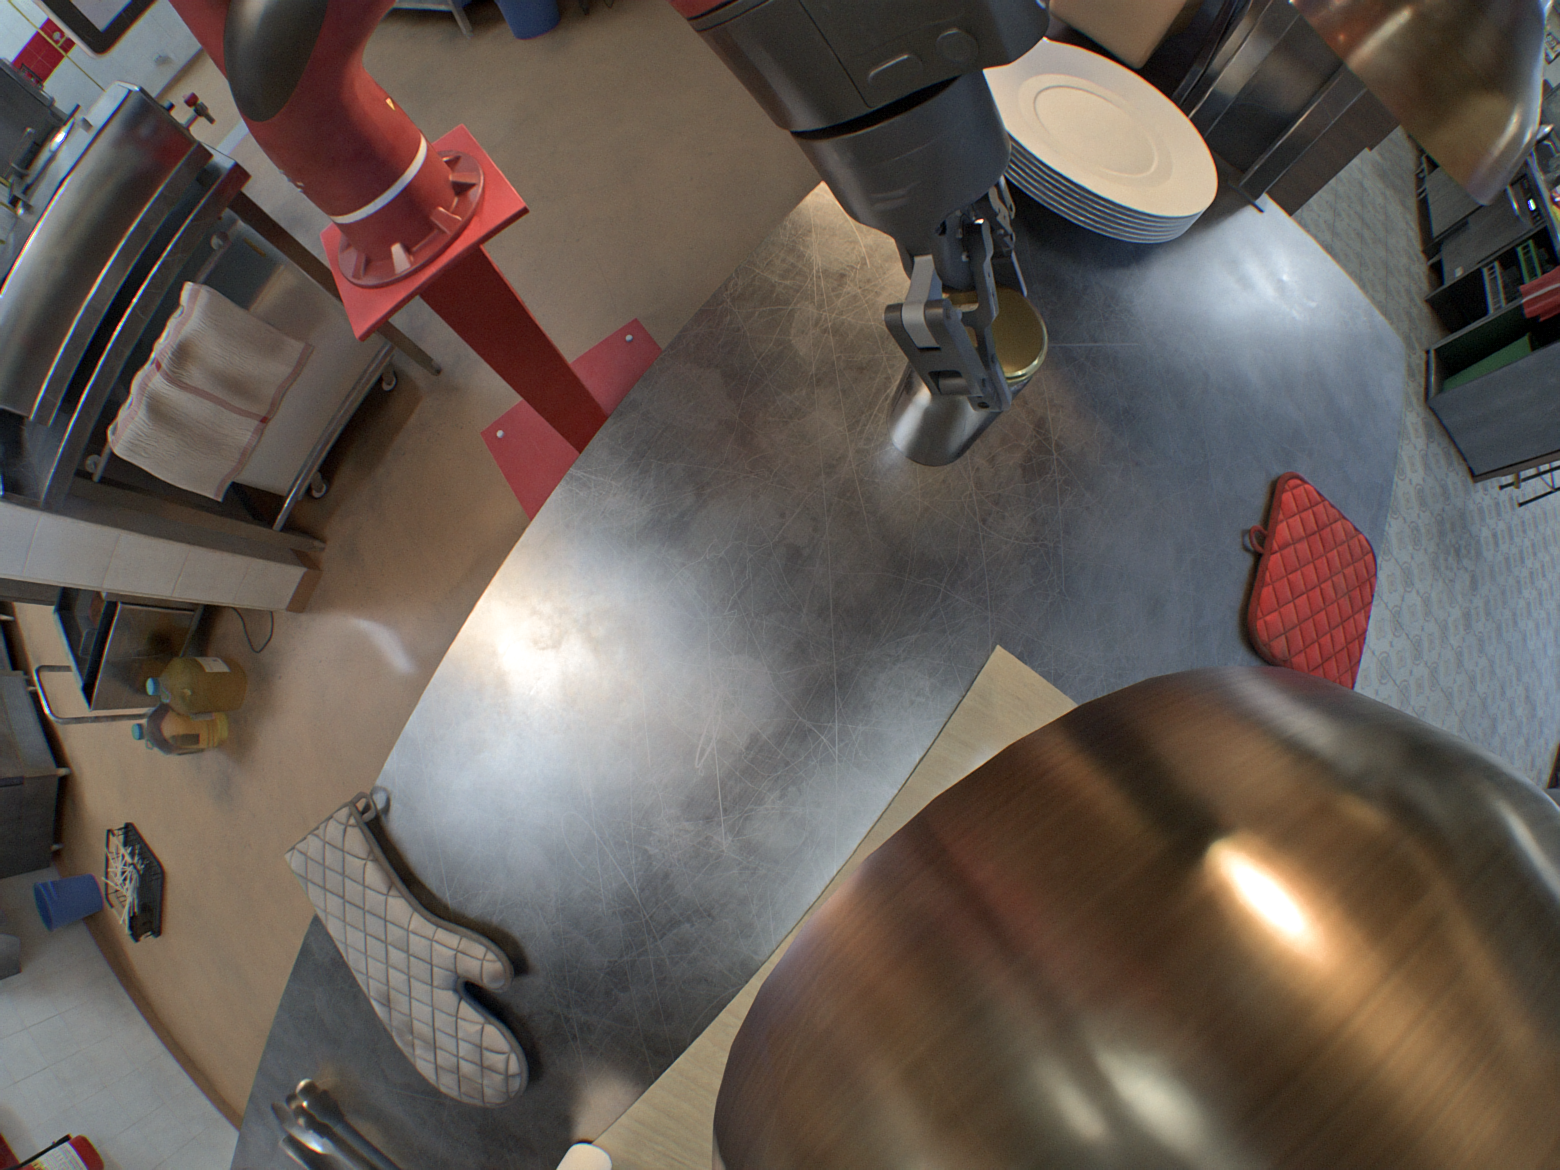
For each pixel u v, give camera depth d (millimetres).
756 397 409
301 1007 346
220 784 1227
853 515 399
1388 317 1429
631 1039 354
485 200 492
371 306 478
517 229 1417
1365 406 416
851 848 373
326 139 292
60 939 866
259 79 192
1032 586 393
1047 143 386
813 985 63
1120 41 441
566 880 370
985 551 396
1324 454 408
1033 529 398
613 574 394
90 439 670
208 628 1283
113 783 1208
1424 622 1284
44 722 1222
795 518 399
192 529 871
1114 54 466
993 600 392
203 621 1285
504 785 377
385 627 1286
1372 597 383
